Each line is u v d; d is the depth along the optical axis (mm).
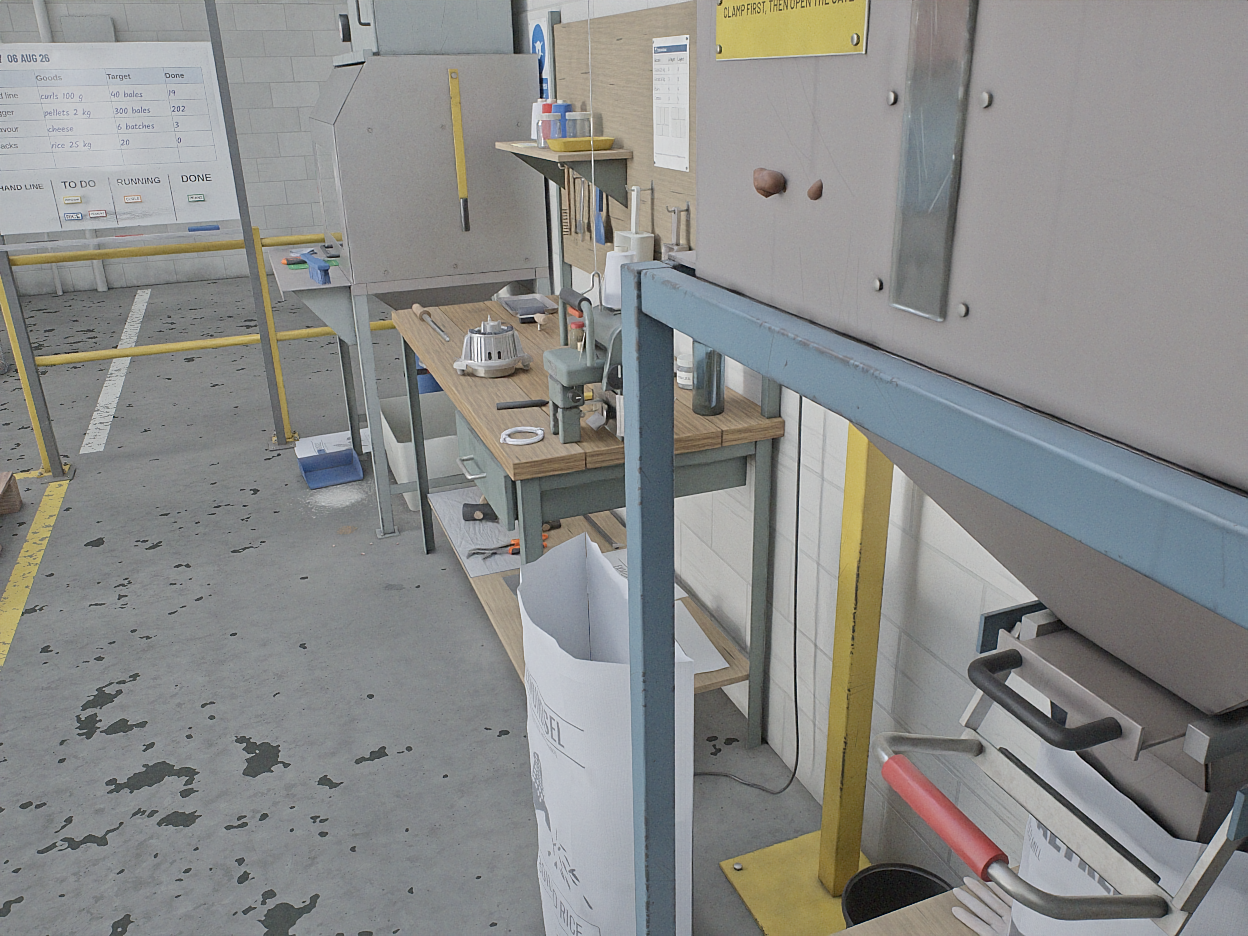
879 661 1932
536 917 1979
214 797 2333
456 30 3290
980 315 532
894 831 1978
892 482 1796
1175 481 414
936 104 538
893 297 601
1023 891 675
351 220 3229
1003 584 1558
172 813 2284
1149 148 419
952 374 561
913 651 1818
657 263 921
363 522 3772
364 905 2017
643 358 925
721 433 2087
